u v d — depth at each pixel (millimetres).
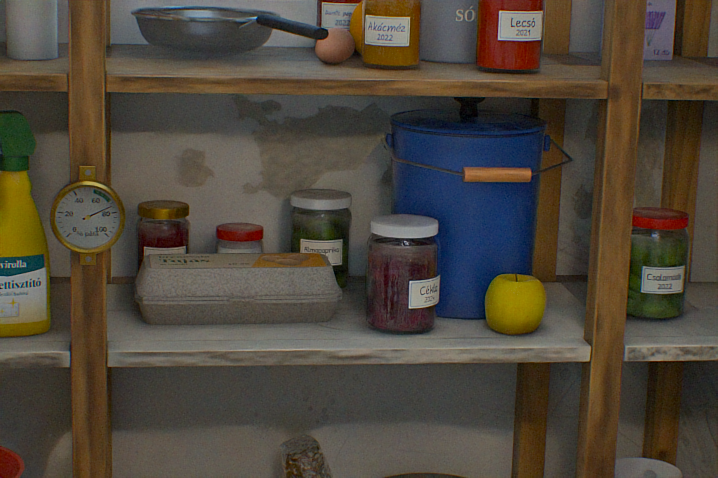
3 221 1839
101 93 1757
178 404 2228
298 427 2260
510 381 2289
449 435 2294
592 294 1903
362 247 2215
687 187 2216
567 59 2080
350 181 2192
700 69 2006
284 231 2195
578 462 1963
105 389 1832
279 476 2272
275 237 2195
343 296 2101
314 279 1952
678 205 2220
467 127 1956
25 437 2208
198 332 1909
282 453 2164
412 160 1984
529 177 1877
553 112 2165
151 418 2227
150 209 2058
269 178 2175
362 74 1836
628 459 2130
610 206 1868
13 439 2206
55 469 2224
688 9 2160
